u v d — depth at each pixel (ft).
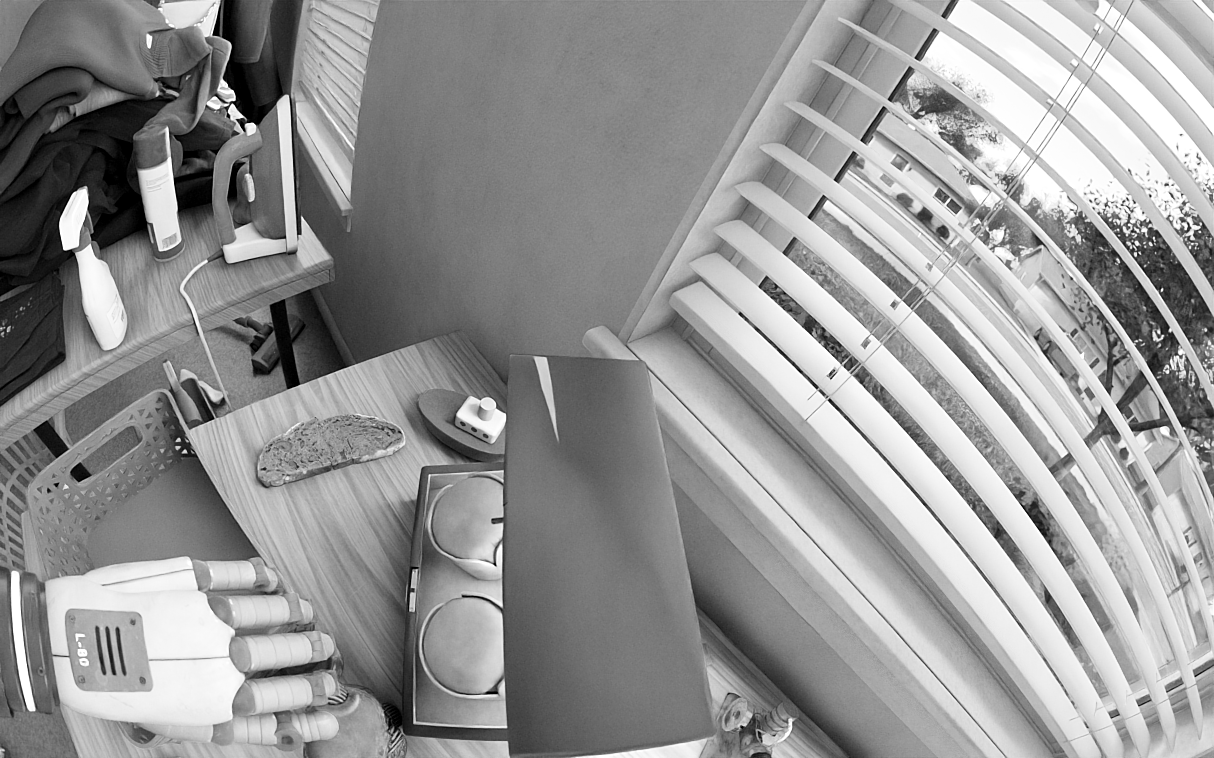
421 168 2.121
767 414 1.614
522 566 0.692
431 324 2.591
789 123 1.122
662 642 0.647
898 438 1.162
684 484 1.561
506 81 1.498
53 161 0.809
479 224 1.920
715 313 1.430
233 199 2.098
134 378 2.992
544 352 1.908
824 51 0.914
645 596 0.696
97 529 0.761
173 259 1.626
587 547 0.737
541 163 1.537
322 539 1.241
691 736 0.547
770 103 0.972
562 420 0.906
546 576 0.689
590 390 0.974
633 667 0.612
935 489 1.089
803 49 0.855
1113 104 0.456
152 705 0.254
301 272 2.010
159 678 0.280
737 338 1.388
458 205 1.987
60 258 1.084
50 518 0.542
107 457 2.410
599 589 0.691
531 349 1.965
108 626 0.254
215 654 0.368
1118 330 0.584
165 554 0.888
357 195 2.884
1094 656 0.707
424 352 1.935
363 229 2.969
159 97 1.501
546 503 0.778
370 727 0.659
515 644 0.603
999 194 0.707
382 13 1.944
